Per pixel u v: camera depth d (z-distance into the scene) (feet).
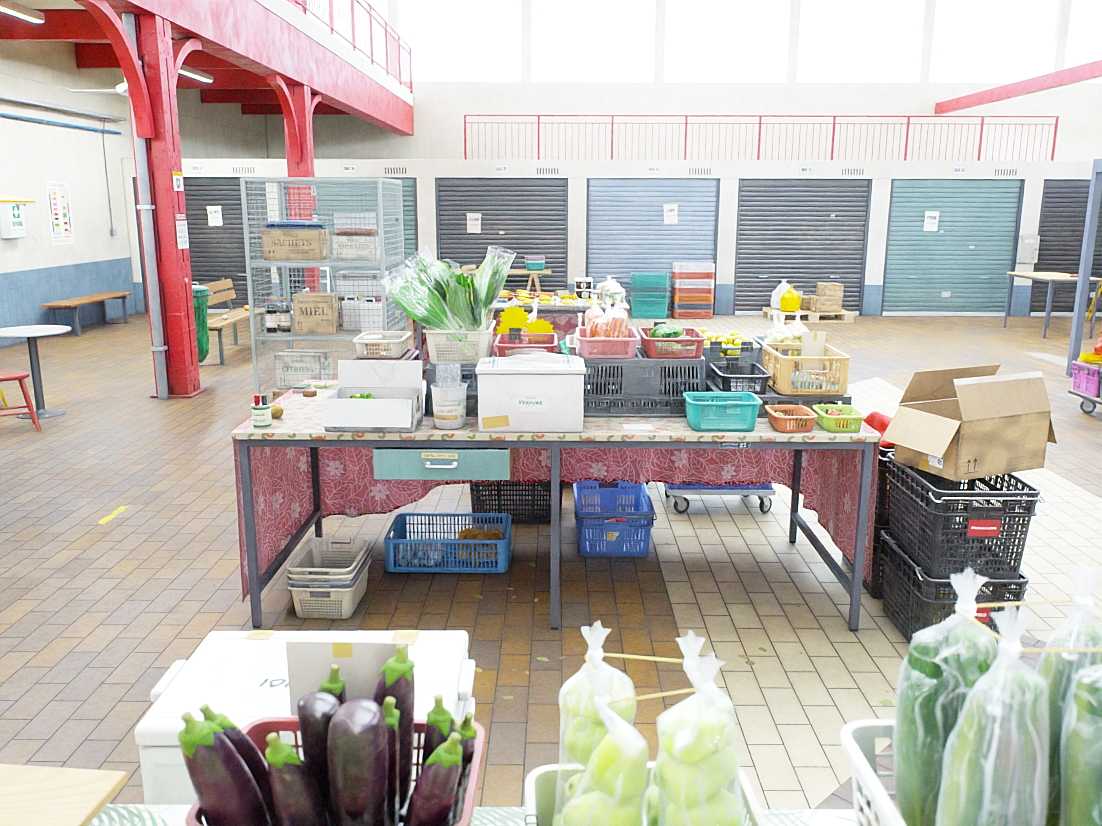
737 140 71.149
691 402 12.127
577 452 16.027
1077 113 70.525
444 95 70.572
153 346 27.494
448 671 5.573
